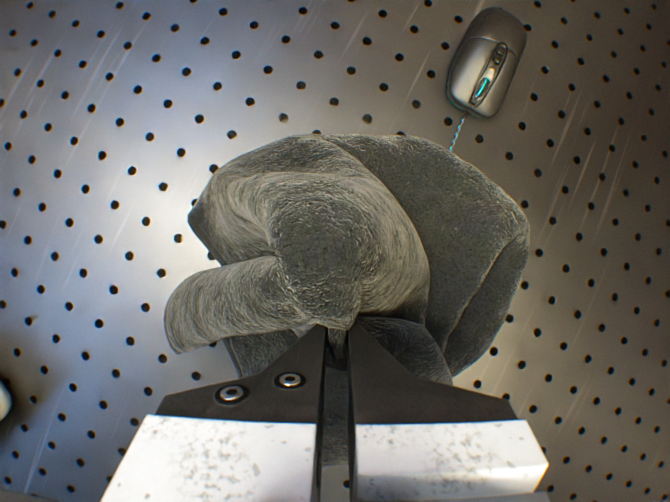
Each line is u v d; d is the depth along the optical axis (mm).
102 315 219
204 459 62
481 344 211
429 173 213
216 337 163
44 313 216
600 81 242
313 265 102
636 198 243
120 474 58
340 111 230
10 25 215
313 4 229
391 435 68
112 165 220
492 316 211
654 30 247
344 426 186
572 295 238
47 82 217
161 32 223
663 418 243
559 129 239
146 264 221
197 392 81
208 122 224
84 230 218
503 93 221
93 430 217
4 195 215
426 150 214
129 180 221
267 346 203
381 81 231
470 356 211
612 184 241
